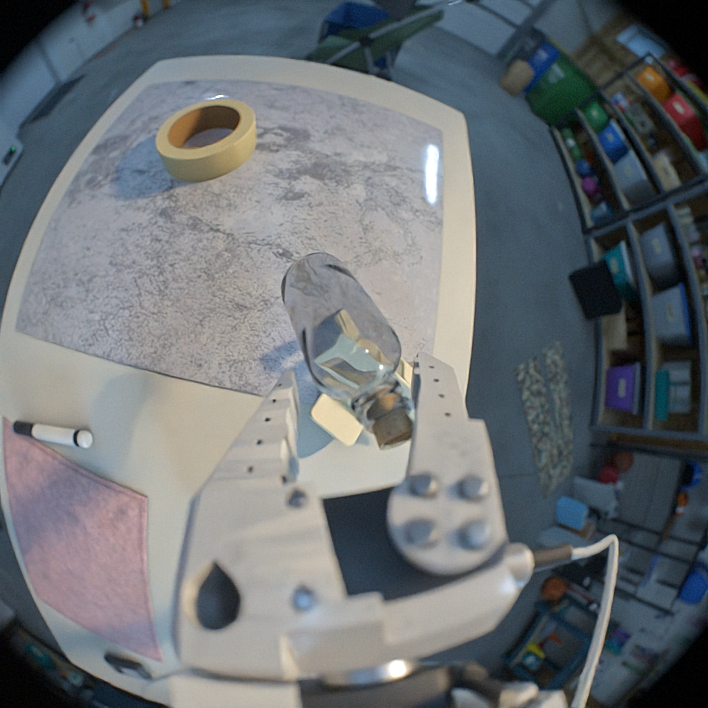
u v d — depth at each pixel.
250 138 0.195
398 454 0.234
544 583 1.363
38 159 0.662
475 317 1.289
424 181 0.265
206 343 0.200
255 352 0.210
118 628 0.129
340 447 0.222
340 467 0.221
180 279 0.198
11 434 0.128
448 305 0.258
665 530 0.645
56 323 0.160
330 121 0.244
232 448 0.067
